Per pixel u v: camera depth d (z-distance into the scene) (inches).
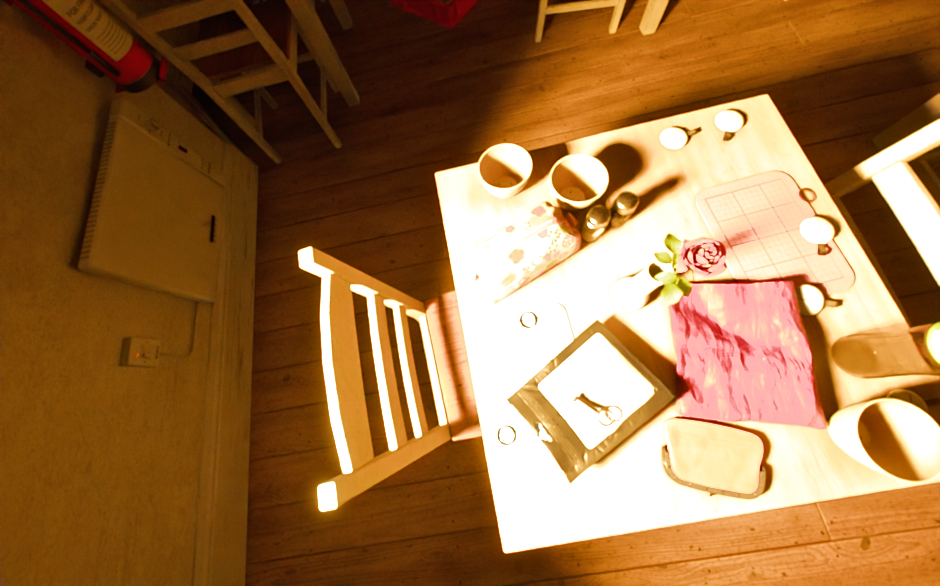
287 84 74.38
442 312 35.95
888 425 17.94
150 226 41.14
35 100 34.60
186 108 55.95
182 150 47.74
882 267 48.39
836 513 40.93
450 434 32.56
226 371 50.51
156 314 42.60
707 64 62.27
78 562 30.93
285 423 52.45
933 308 46.06
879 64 57.92
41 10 33.23
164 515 38.89
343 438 18.01
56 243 33.98
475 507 45.89
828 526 40.66
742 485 18.39
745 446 18.91
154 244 41.19
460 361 34.20
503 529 19.58
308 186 65.41
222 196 54.05
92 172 38.54
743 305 20.80
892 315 20.33
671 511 18.84
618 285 21.60
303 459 50.55
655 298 22.35
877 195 51.44
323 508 15.71
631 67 64.18
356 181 64.37
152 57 42.03
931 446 16.47
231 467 48.07
